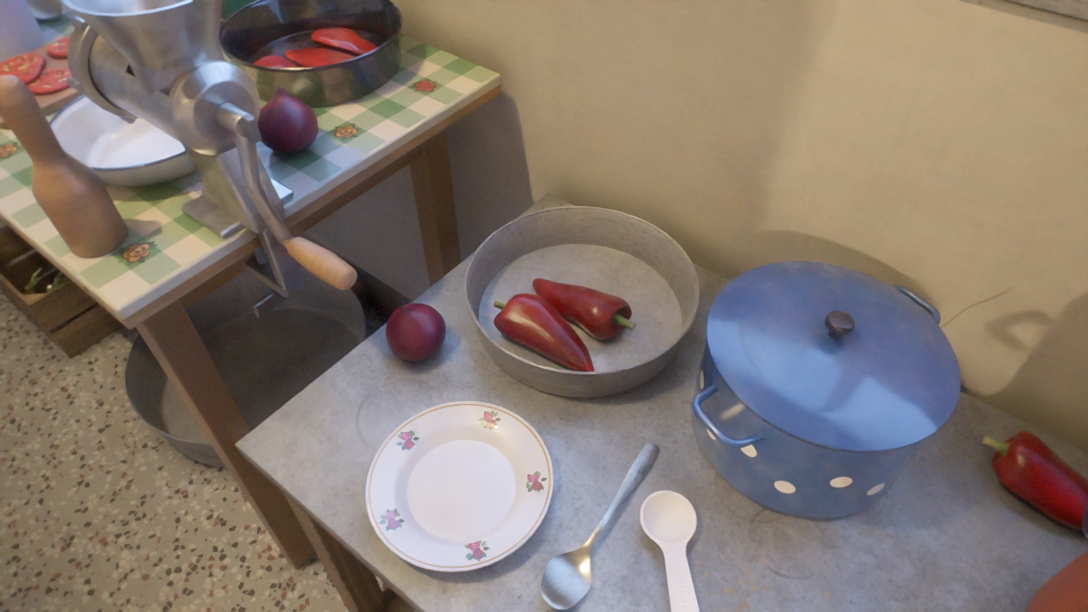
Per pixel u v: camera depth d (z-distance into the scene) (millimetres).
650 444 718
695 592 618
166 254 683
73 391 1523
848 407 585
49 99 853
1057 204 618
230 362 1573
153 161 713
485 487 681
